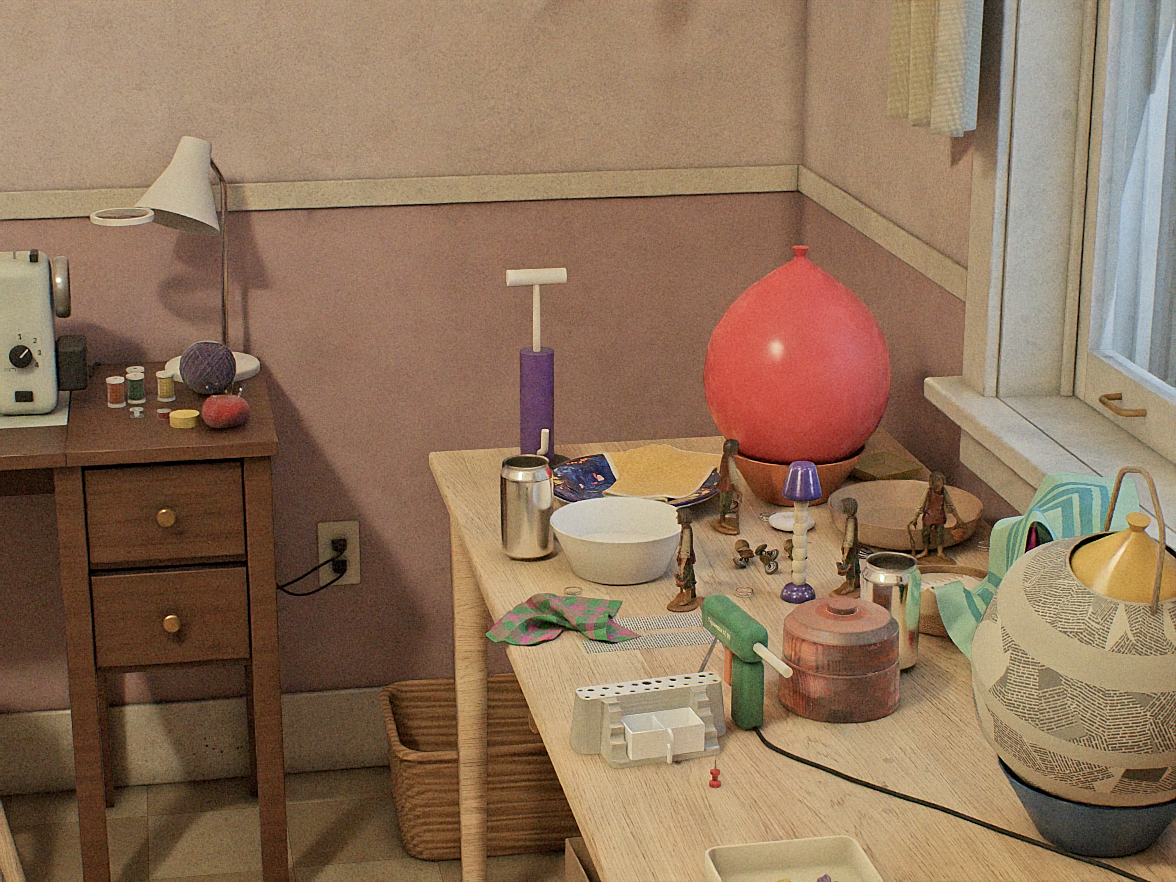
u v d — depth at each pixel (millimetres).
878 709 2365
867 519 2958
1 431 3319
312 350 3771
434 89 3684
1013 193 2911
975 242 2989
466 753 3336
